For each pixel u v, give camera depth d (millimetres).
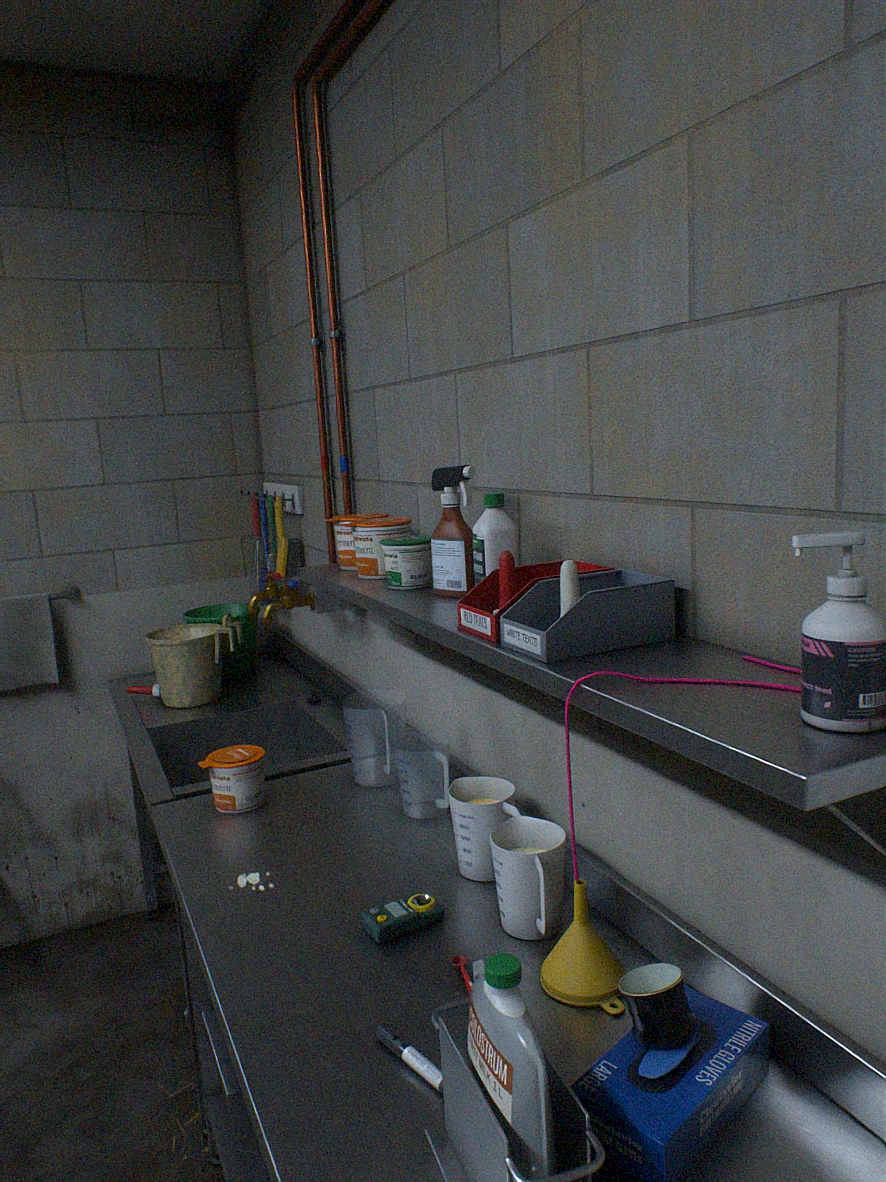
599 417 1280
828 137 873
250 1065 1114
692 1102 928
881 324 845
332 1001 1232
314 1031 1171
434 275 1717
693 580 1137
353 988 1258
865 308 859
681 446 1126
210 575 3171
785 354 955
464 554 1491
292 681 2884
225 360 3096
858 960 967
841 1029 1002
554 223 1323
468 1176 916
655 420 1167
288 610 3116
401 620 1449
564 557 1413
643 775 1290
